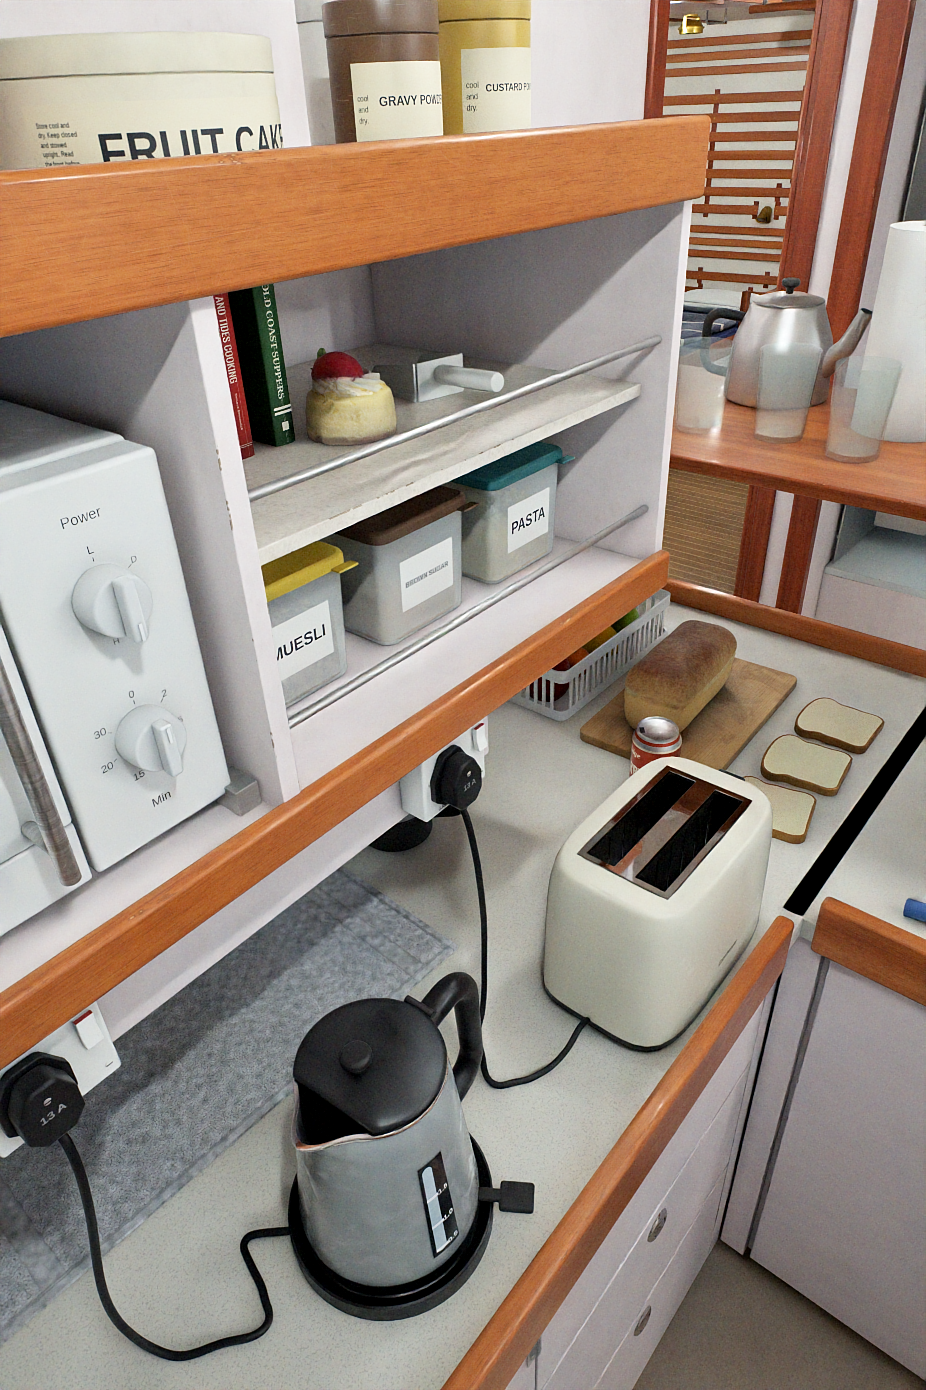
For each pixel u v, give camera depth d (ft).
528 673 2.737
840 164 7.121
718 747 4.405
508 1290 2.480
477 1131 2.866
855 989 3.607
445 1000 2.476
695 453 3.615
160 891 1.908
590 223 2.825
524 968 3.395
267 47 1.918
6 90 1.749
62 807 1.816
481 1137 2.848
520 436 2.544
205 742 2.051
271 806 2.189
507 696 2.686
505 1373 2.339
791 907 3.599
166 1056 3.119
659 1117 2.750
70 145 1.765
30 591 1.616
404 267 3.364
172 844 2.088
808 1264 4.625
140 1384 2.328
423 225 1.828
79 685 1.754
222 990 3.344
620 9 4.106
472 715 2.573
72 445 1.715
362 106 2.083
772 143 17.477
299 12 2.503
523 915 3.616
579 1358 3.288
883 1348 4.536
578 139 2.107
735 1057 3.690
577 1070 3.032
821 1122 4.084
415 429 2.123
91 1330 2.435
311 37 2.508
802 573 8.820
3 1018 1.675
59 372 1.913
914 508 3.116
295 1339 2.400
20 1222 2.667
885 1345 4.515
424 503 2.741
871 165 6.959
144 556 1.771
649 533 3.196
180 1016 3.255
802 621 5.272
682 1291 4.663
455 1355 2.356
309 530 2.047
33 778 1.582
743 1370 4.814
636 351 2.755
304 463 2.412
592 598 2.947
